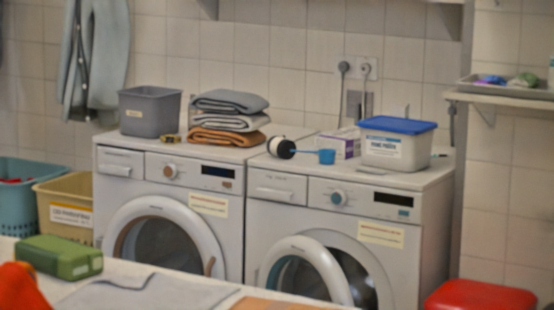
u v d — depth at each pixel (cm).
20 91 490.2
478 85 325.8
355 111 412.6
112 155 397.9
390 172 359.2
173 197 389.2
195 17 441.7
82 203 436.4
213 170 378.9
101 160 400.6
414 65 402.2
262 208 373.0
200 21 441.0
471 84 326.7
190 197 385.8
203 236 380.9
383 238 354.0
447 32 394.3
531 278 353.1
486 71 348.1
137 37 456.3
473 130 353.5
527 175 347.8
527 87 327.3
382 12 404.4
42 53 480.8
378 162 363.7
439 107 400.6
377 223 354.1
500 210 353.9
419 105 404.0
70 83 454.6
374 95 411.6
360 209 355.6
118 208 401.3
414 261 350.4
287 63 426.1
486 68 347.9
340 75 415.6
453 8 383.8
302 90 425.2
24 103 490.4
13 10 484.1
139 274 251.7
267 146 375.7
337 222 360.7
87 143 477.9
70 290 241.0
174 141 390.5
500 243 355.9
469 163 356.0
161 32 450.4
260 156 376.6
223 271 382.5
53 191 458.8
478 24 346.7
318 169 361.0
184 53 447.1
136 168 394.0
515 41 342.2
